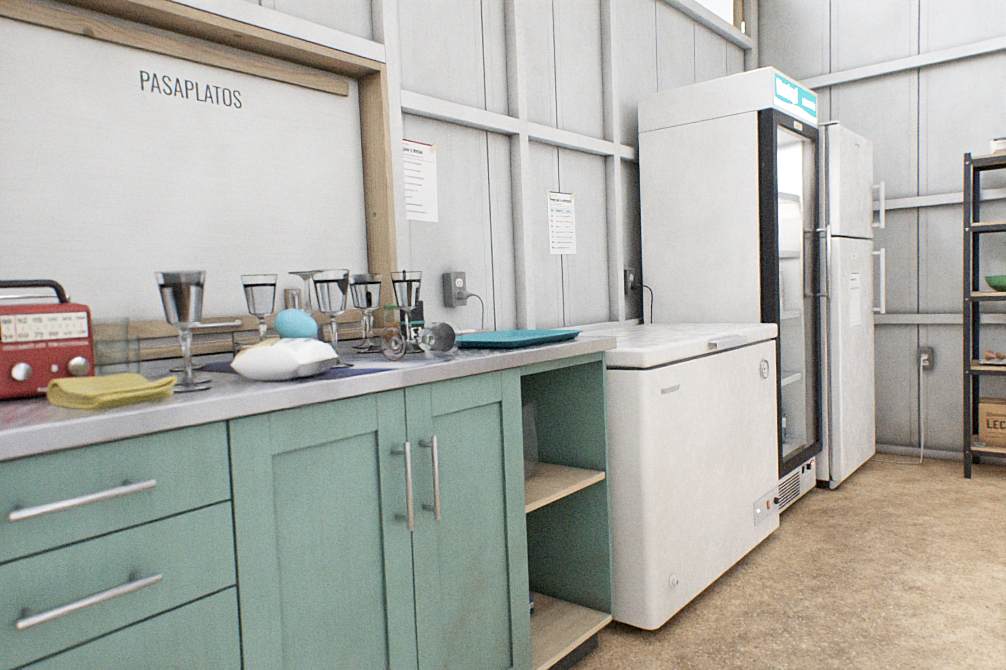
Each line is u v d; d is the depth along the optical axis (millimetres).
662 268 3243
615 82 3167
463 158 2479
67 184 1566
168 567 1046
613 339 1983
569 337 1935
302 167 2024
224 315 1847
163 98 1723
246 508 1141
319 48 1945
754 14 4440
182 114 1759
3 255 1477
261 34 1811
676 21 3733
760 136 2940
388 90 2146
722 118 3021
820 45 4275
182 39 1758
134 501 1008
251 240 1904
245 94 1887
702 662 1984
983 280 3862
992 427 3598
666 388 2128
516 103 2641
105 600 941
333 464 1280
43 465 922
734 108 2986
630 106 3373
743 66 4450
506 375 1646
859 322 3669
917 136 4004
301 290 2025
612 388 2100
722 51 4197
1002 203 3787
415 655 1430
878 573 2526
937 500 3298
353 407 1304
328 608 1275
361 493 1330
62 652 944
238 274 1876
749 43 4381
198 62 1783
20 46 1499
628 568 2114
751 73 2933
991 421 3598
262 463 1162
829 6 4233
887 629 2133
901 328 4119
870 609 2261
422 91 2325
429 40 2348
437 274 2384
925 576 2490
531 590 2232
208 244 1812
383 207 2151
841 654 2002
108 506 982
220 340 1896
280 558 1199
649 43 3510
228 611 1119
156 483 1031
